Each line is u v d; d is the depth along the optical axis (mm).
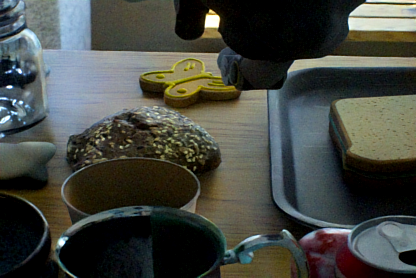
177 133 856
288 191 815
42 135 927
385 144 836
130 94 993
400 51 2758
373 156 820
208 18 2331
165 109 894
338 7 658
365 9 2362
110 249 629
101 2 2752
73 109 969
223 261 593
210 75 1002
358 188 836
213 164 855
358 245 585
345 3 662
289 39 650
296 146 895
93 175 716
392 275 564
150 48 2819
